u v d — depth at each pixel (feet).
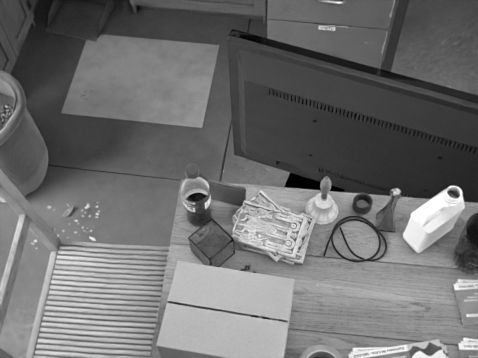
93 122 8.955
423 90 6.176
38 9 10.073
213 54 9.519
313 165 7.588
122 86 9.259
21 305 7.640
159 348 4.466
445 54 9.412
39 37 9.777
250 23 9.814
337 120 6.719
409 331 4.935
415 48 9.484
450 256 5.236
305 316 5.015
